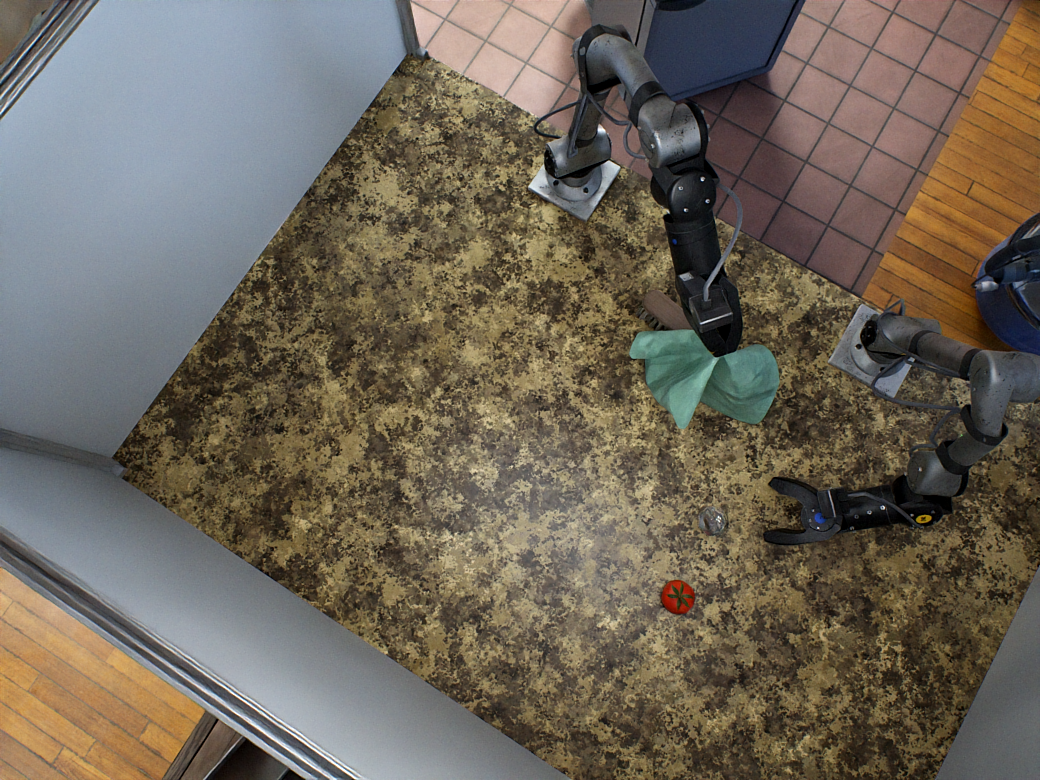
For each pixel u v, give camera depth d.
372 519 1.520
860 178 2.553
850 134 2.584
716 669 1.462
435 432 1.552
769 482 1.418
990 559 1.498
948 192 2.542
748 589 1.490
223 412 1.563
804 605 1.483
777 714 1.446
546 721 1.445
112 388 1.422
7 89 0.894
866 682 1.456
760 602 1.485
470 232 1.635
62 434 1.365
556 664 1.465
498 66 2.640
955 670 1.459
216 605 1.100
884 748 1.433
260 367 1.580
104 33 0.995
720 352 1.182
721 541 1.508
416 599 1.490
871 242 2.509
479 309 1.602
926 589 1.488
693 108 1.026
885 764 1.428
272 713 0.774
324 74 1.479
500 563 1.502
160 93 1.135
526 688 1.457
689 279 1.095
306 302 1.607
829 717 1.444
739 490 1.527
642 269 1.617
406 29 1.641
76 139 1.046
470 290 1.610
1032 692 1.314
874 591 1.488
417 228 1.637
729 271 1.615
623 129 2.592
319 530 1.516
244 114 1.332
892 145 2.575
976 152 2.569
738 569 1.497
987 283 2.250
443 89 1.700
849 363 1.562
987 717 1.384
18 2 1.915
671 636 1.474
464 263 1.622
